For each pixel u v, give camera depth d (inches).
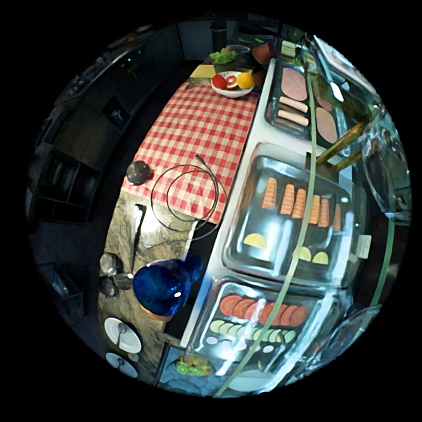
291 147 13.59
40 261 48.15
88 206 47.20
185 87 18.22
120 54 29.13
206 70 19.16
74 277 46.64
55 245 50.09
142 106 59.29
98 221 51.48
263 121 14.28
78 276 46.79
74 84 28.07
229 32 40.46
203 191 15.07
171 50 49.26
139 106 55.14
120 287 11.19
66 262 48.17
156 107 61.01
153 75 51.34
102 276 12.91
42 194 24.42
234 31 39.35
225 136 16.17
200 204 14.85
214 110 17.03
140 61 38.15
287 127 14.02
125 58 30.53
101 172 49.39
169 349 14.78
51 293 26.63
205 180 15.28
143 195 15.29
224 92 15.37
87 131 34.45
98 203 52.99
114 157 56.38
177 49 52.45
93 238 50.18
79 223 42.46
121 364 9.74
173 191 15.21
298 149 13.53
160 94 63.09
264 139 13.83
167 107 17.59
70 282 40.55
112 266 12.88
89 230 50.92
